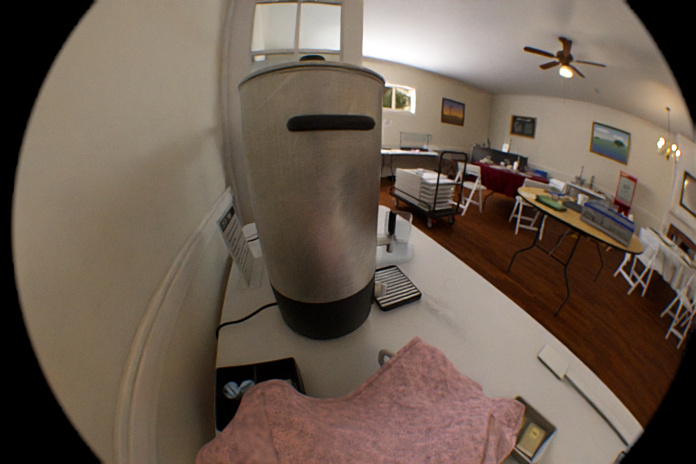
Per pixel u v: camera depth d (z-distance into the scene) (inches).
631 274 44.02
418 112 193.19
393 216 17.22
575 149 131.40
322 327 14.18
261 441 3.59
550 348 11.70
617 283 46.52
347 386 11.88
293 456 3.35
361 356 14.22
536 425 6.11
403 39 107.54
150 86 7.49
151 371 5.29
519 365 11.52
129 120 6.24
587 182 125.94
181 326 10.93
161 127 10.41
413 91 182.39
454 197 152.66
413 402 7.63
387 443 4.98
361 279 13.83
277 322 16.80
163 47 7.11
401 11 70.99
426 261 26.01
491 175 115.13
